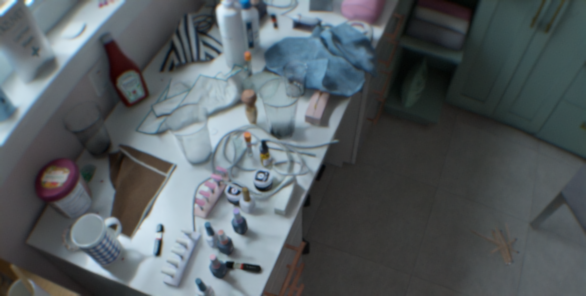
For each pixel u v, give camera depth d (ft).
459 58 5.023
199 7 4.104
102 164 3.271
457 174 6.205
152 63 3.674
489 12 4.721
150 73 3.626
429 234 5.856
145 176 3.208
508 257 5.577
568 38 4.577
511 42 5.012
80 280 3.674
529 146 6.445
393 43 4.692
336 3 3.993
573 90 5.211
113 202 3.070
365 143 6.365
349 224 5.892
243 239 3.041
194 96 3.486
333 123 3.402
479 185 6.149
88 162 3.282
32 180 2.946
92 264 2.973
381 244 5.796
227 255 3.000
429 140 6.412
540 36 4.712
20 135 2.606
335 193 6.056
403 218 5.934
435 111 6.262
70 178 2.790
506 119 6.278
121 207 3.089
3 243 2.868
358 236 5.832
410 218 5.936
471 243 5.820
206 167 3.249
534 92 5.590
